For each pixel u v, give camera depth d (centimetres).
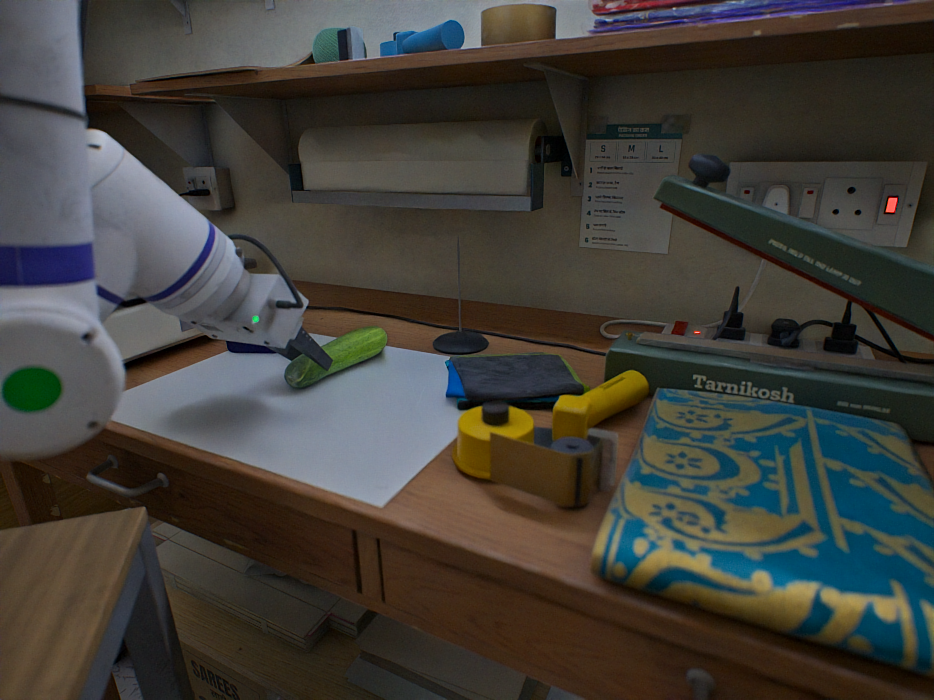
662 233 92.3
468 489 49.8
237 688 96.3
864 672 32.1
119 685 119.7
